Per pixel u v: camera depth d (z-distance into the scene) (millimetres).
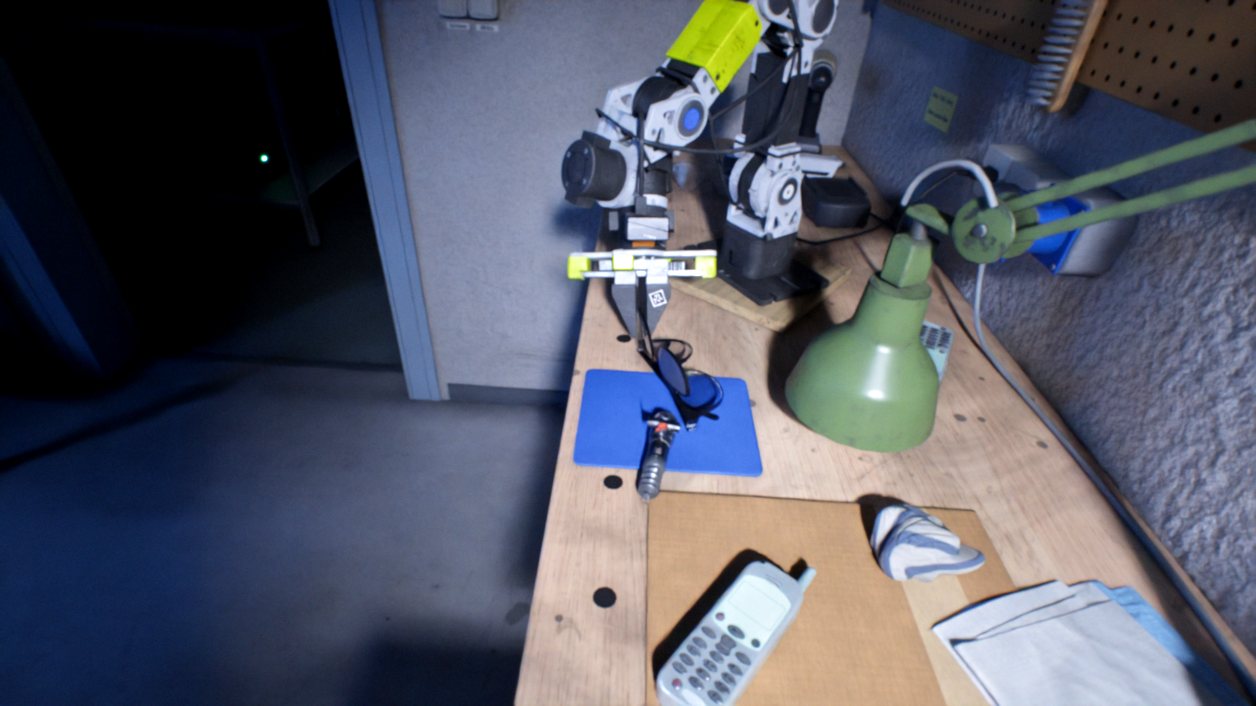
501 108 1481
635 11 1350
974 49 918
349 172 3643
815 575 494
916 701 417
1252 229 488
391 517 1640
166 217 3023
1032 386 726
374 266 2740
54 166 1815
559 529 522
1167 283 562
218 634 1358
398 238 1682
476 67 1429
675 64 652
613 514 538
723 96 1447
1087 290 659
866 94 1350
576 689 416
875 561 508
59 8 2276
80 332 1915
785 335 786
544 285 1767
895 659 440
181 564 1492
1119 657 447
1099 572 516
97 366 1992
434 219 1658
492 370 1958
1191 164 545
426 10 1363
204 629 1366
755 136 768
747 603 444
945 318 843
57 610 1382
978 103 897
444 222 1662
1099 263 624
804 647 444
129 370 2069
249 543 1551
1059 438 647
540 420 1981
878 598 480
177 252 2744
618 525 528
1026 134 781
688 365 722
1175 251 555
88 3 2262
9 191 1670
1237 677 448
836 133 1488
